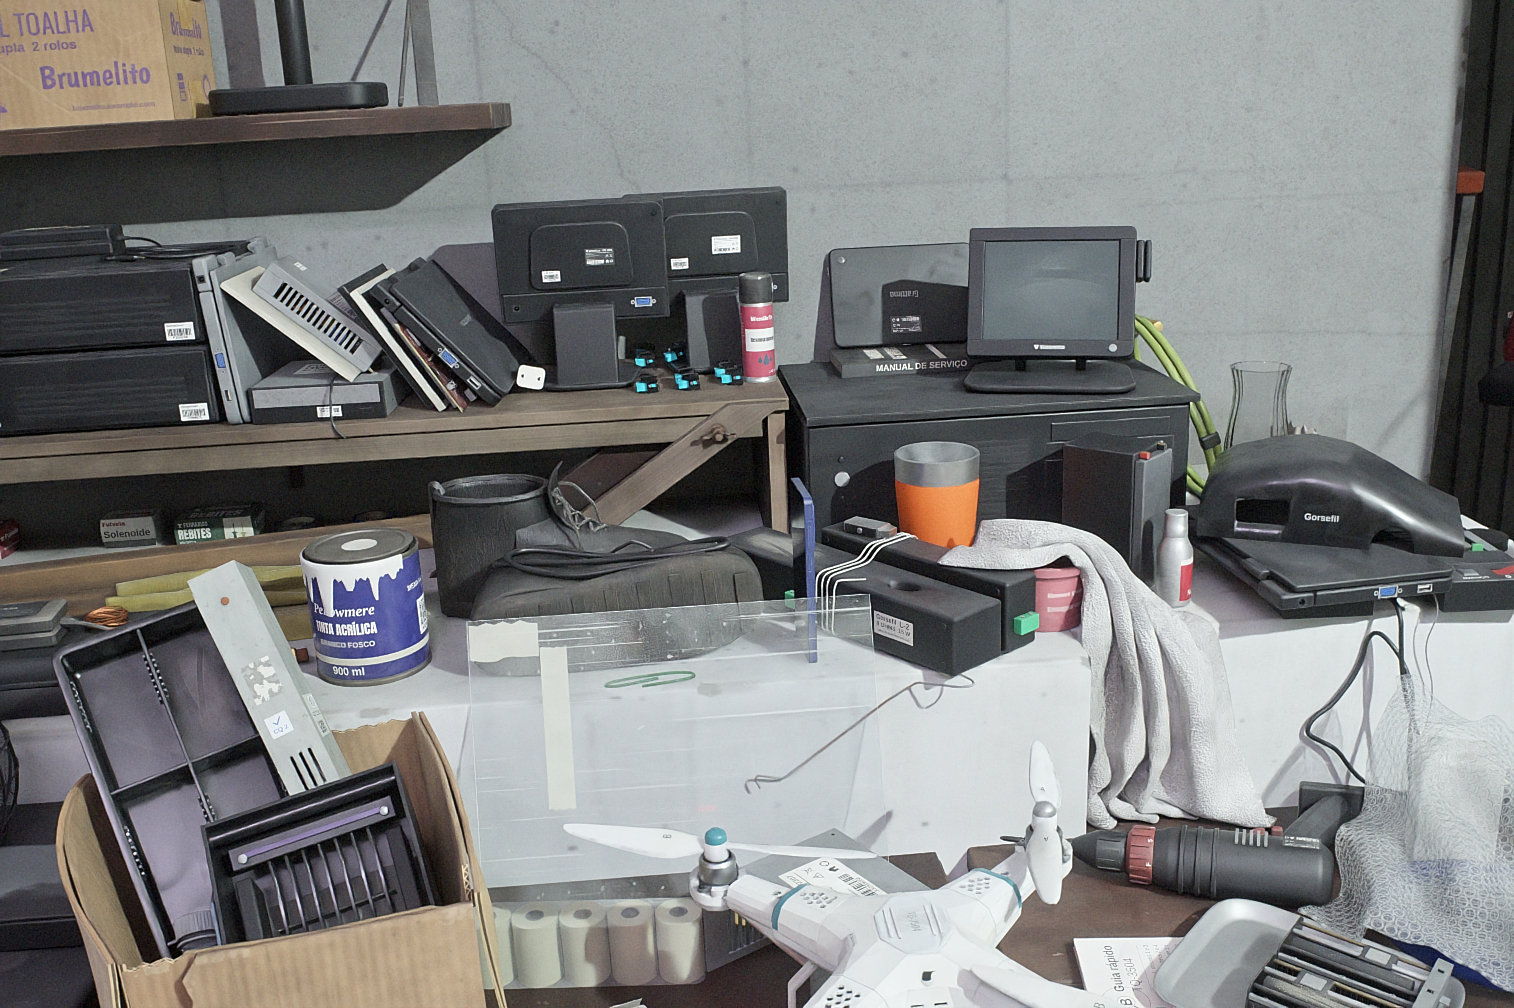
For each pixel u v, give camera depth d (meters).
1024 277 1.571
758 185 1.737
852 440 1.502
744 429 1.501
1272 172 1.786
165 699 1.028
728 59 1.690
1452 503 1.401
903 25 1.696
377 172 1.693
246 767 1.063
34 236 1.573
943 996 0.849
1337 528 1.353
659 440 1.519
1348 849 1.279
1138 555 1.410
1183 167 1.775
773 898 0.967
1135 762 1.316
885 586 1.303
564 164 1.709
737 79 1.698
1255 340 1.849
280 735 0.998
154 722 1.056
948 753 1.287
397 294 1.474
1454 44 1.758
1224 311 1.834
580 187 1.719
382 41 1.651
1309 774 1.396
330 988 0.821
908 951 0.863
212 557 1.601
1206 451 1.612
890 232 1.767
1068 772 1.303
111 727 1.045
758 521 1.726
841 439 1.500
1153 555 1.431
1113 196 1.778
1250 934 1.144
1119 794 1.363
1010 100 1.733
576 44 1.671
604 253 1.591
